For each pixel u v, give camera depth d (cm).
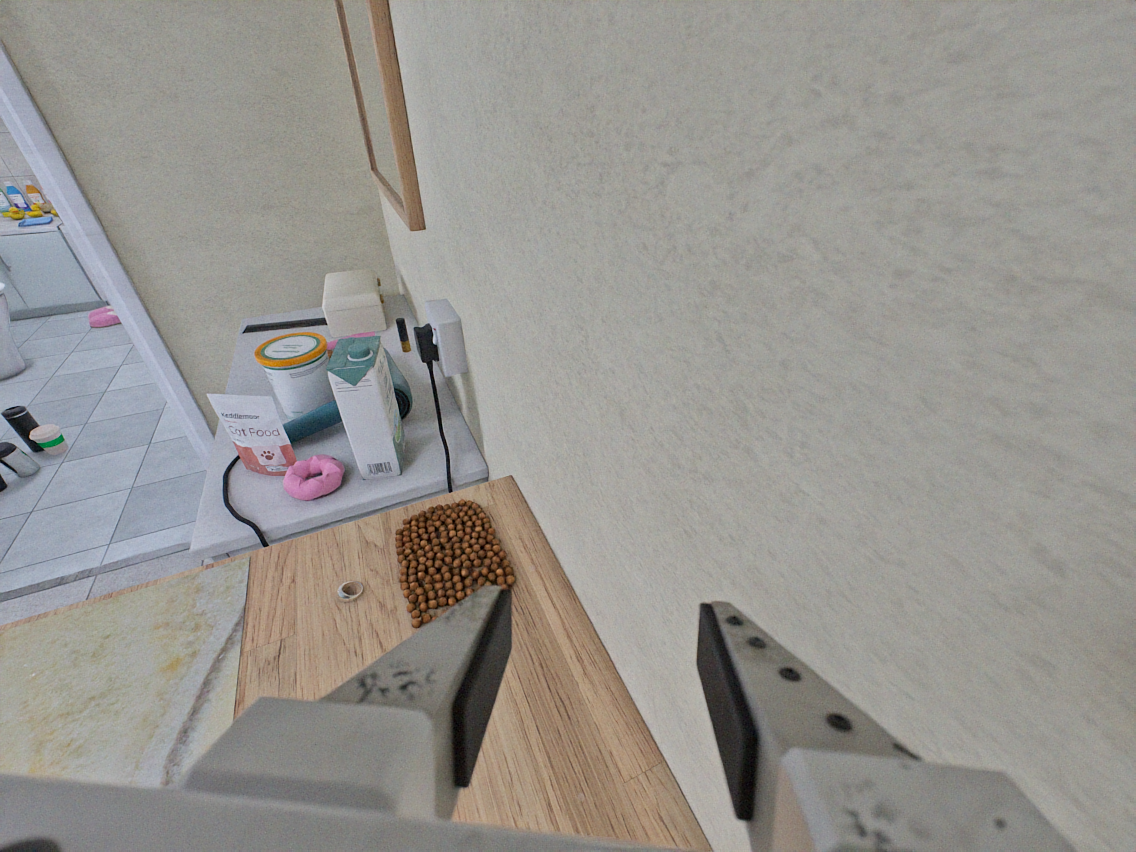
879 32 11.4
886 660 15.4
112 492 190.8
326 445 80.4
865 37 11.6
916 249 11.7
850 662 16.8
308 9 106.5
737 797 6.1
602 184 24.2
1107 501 9.7
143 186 111.0
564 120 26.2
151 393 249.9
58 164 102.9
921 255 11.6
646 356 24.2
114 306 119.7
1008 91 9.6
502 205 39.0
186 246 119.7
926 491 12.9
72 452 211.5
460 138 45.5
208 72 105.5
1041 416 10.3
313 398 83.1
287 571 49.2
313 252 131.2
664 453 24.9
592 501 36.4
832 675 17.7
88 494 190.1
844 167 12.8
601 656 41.6
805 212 14.2
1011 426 10.8
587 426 33.7
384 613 45.2
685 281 20.0
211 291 126.7
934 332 11.8
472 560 49.2
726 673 6.9
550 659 41.5
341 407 65.6
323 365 82.7
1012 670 12.1
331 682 40.2
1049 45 8.9
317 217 127.3
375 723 5.1
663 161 19.5
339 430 83.7
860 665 16.4
